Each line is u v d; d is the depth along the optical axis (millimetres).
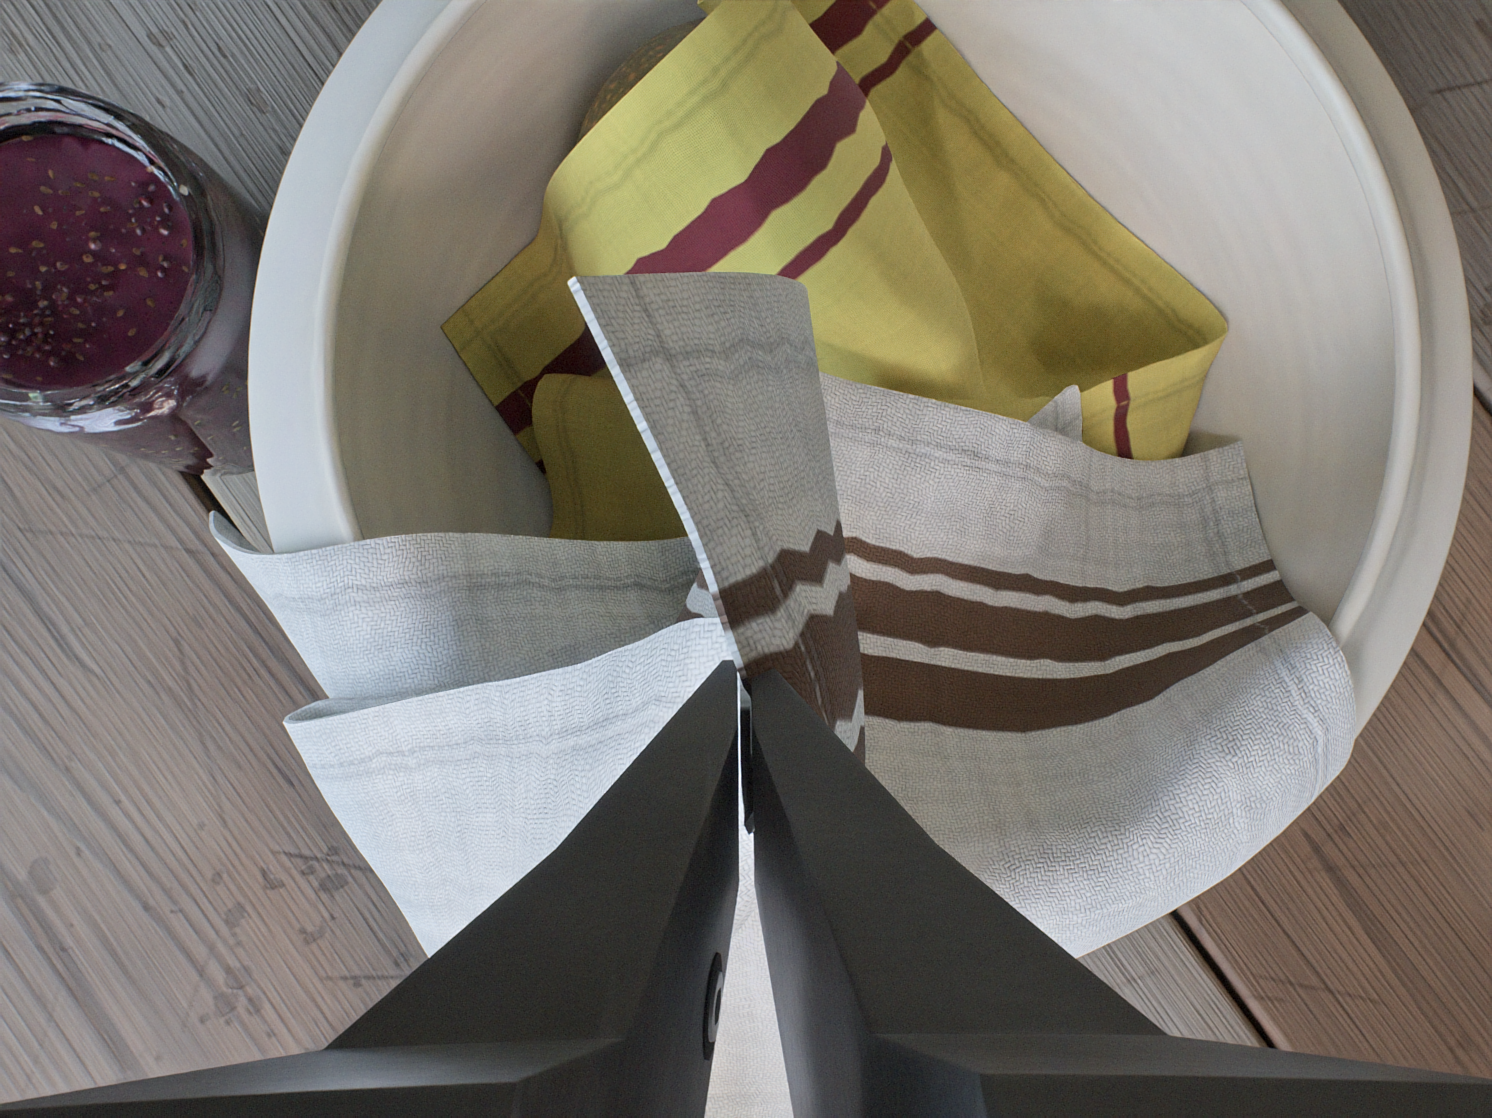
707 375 133
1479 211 367
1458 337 252
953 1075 55
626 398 120
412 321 293
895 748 255
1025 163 321
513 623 242
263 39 364
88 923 351
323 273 238
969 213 332
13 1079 349
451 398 305
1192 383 302
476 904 220
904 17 303
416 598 234
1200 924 355
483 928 81
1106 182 315
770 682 119
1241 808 235
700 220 250
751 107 246
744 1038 254
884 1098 69
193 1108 50
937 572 272
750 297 150
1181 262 311
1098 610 288
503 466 317
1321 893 356
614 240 262
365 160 239
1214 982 355
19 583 355
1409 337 241
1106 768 250
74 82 363
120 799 353
